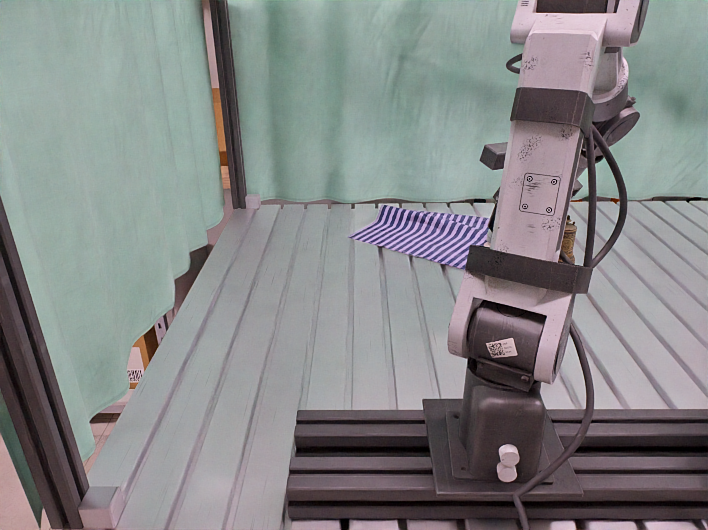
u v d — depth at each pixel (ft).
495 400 1.564
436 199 4.271
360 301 2.940
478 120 4.073
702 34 3.814
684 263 3.284
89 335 2.074
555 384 2.308
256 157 4.199
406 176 4.245
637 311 2.837
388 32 3.838
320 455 1.919
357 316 2.807
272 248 3.556
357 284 3.109
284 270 3.276
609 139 2.229
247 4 3.735
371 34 3.814
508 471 1.605
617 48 1.693
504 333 1.549
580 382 2.317
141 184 2.564
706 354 2.479
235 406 2.214
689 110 4.036
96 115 2.206
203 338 2.649
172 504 1.800
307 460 1.778
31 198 1.767
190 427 2.111
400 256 3.424
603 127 2.171
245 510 1.771
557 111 1.392
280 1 3.707
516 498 1.555
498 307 1.595
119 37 2.332
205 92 3.647
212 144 3.801
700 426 1.889
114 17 2.289
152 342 6.142
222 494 1.829
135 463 1.956
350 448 1.930
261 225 3.905
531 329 1.525
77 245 1.949
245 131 4.094
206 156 3.703
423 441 1.885
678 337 2.601
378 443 1.891
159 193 2.950
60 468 1.599
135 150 2.498
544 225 1.471
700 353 2.486
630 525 1.703
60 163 1.834
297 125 4.060
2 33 1.595
